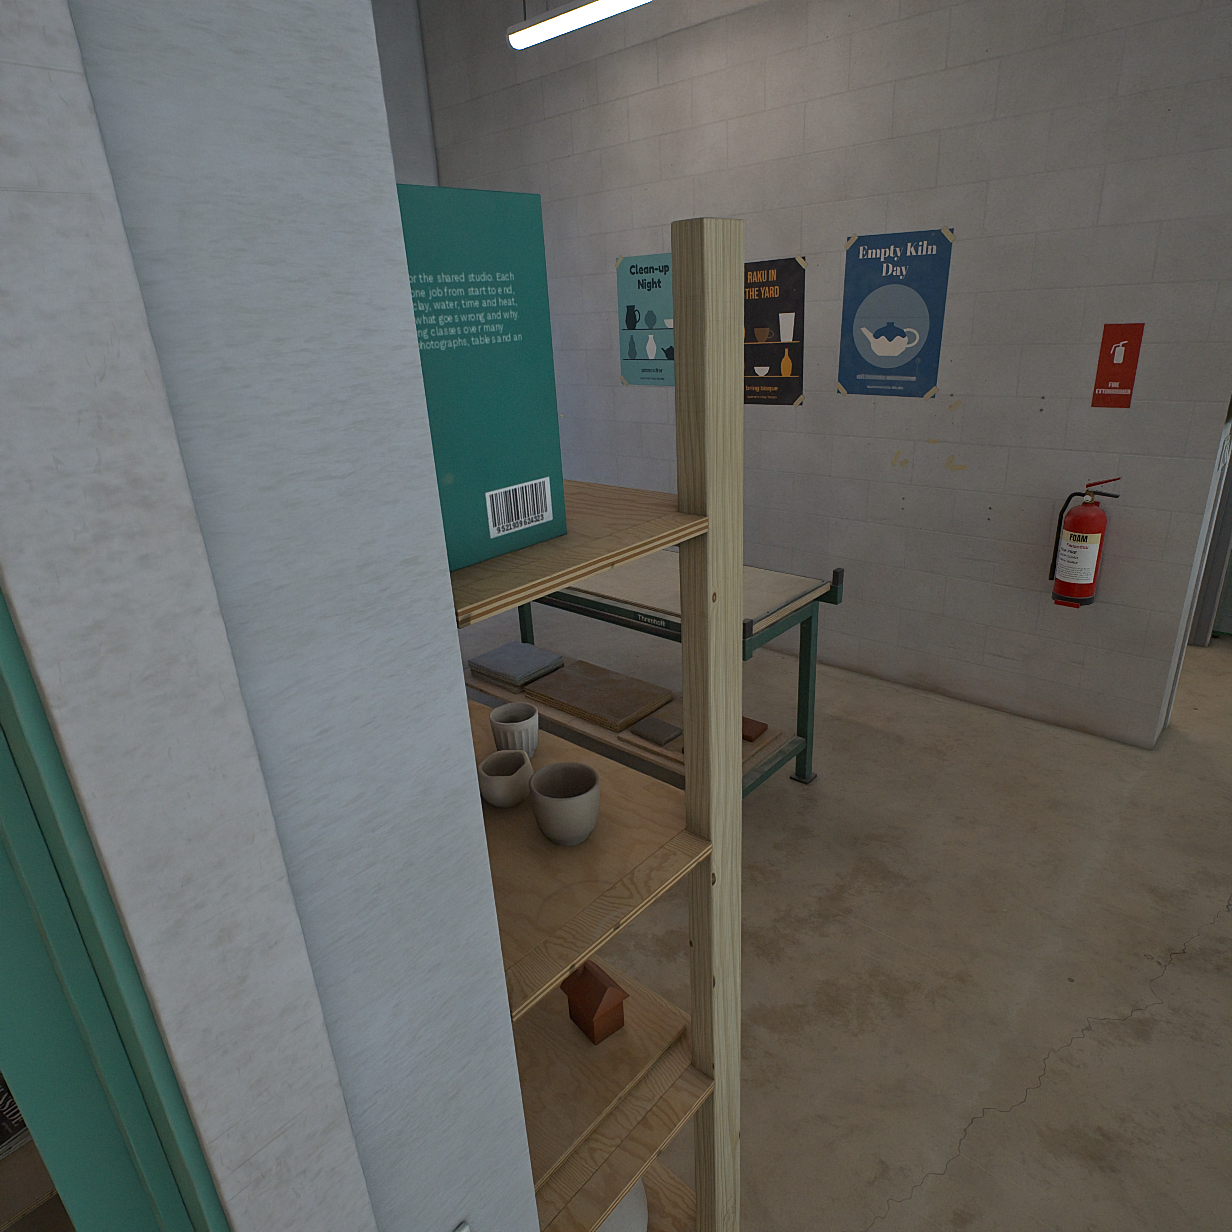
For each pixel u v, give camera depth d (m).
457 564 0.654
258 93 0.308
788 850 2.844
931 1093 1.958
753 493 4.223
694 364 0.730
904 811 3.019
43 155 0.255
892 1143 1.849
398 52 4.712
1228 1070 1.971
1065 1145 1.823
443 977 0.485
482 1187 0.558
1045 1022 2.127
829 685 4.021
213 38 0.293
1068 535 3.121
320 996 0.420
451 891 0.475
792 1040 2.119
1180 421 2.902
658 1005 1.155
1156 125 2.695
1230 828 2.823
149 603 0.306
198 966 0.352
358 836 0.417
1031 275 3.072
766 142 3.599
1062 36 2.788
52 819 0.315
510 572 0.641
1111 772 3.181
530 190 4.599
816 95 3.394
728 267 0.716
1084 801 3.015
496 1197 0.572
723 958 0.998
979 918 2.489
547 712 3.453
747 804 3.116
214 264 0.309
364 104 0.339
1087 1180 1.749
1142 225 2.802
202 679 0.327
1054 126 2.882
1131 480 3.061
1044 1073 1.991
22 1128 1.650
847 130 3.354
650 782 1.032
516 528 0.693
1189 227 2.720
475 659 3.826
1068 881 2.620
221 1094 0.374
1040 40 2.832
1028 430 3.247
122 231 0.275
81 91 0.259
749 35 3.503
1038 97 2.887
